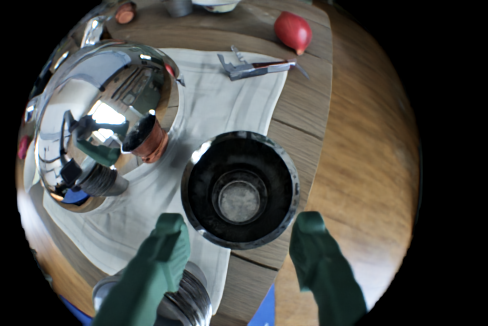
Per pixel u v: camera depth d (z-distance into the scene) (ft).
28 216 3.804
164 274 0.246
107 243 0.727
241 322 0.589
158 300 0.214
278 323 2.587
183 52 0.968
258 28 0.994
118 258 0.704
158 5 1.301
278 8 1.086
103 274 0.689
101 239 0.734
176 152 0.569
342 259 0.208
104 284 0.288
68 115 0.234
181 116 0.475
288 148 0.761
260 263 0.658
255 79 0.866
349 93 3.673
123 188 0.412
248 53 0.920
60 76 0.228
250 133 0.431
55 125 0.225
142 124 0.353
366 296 2.330
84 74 0.234
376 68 3.889
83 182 0.311
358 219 2.941
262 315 2.655
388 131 3.303
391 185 2.972
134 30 1.168
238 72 0.807
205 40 0.993
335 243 0.251
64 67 0.243
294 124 0.786
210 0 1.057
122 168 0.367
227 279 0.651
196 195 0.465
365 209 2.966
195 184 0.462
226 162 0.539
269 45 0.935
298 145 0.760
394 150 3.158
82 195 0.330
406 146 3.108
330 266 0.201
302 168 0.733
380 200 2.947
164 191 0.763
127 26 1.228
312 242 0.261
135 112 0.328
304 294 2.710
